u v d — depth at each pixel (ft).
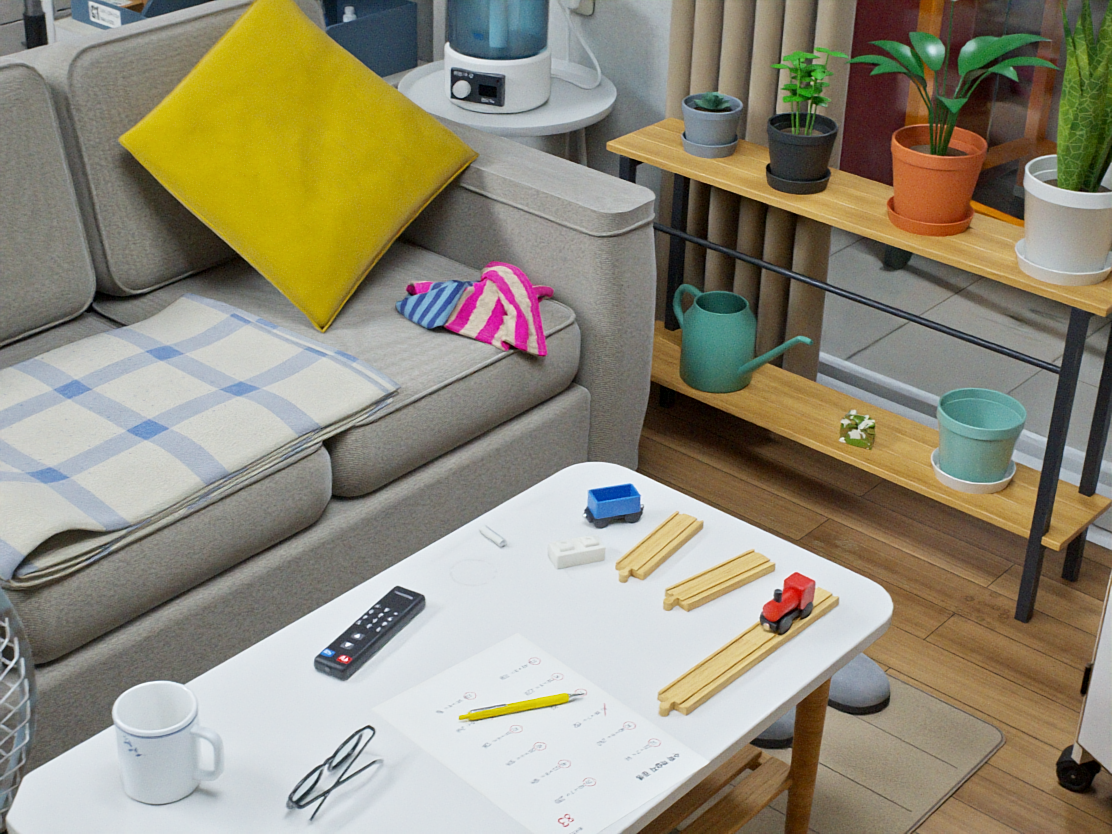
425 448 8.448
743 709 6.449
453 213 9.555
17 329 8.453
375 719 6.340
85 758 6.116
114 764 6.094
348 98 8.995
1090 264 8.490
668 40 10.694
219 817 5.884
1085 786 8.080
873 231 9.012
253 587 7.827
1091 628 9.231
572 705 6.437
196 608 7.605
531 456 9.081
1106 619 7.533
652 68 10.849
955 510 10.178
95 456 7.524
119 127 8.687
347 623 6.826
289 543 7.978
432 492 8.562
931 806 7.995
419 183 9.048
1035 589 9.180
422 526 8.594
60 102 8.559
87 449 7.571
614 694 6.501
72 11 12.517
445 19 11.845
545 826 5.891
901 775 8.170
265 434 7.773
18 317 8.428
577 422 9.290
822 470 10.515
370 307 8.954
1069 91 8.240
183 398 7.966
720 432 10.866
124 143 8.561
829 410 10.052
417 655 6.667
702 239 9.790
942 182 8.815
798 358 10.555
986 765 8.276
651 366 10.445
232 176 8.572
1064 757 8.094
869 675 8.530
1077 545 9.484
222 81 8.749
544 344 8.854
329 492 8.049
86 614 7.148
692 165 9.705
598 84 10.966
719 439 10.793
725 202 10.455
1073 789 8.121
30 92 8.313
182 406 7.897
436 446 8.508
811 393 10.218
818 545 9.825
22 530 6.864
